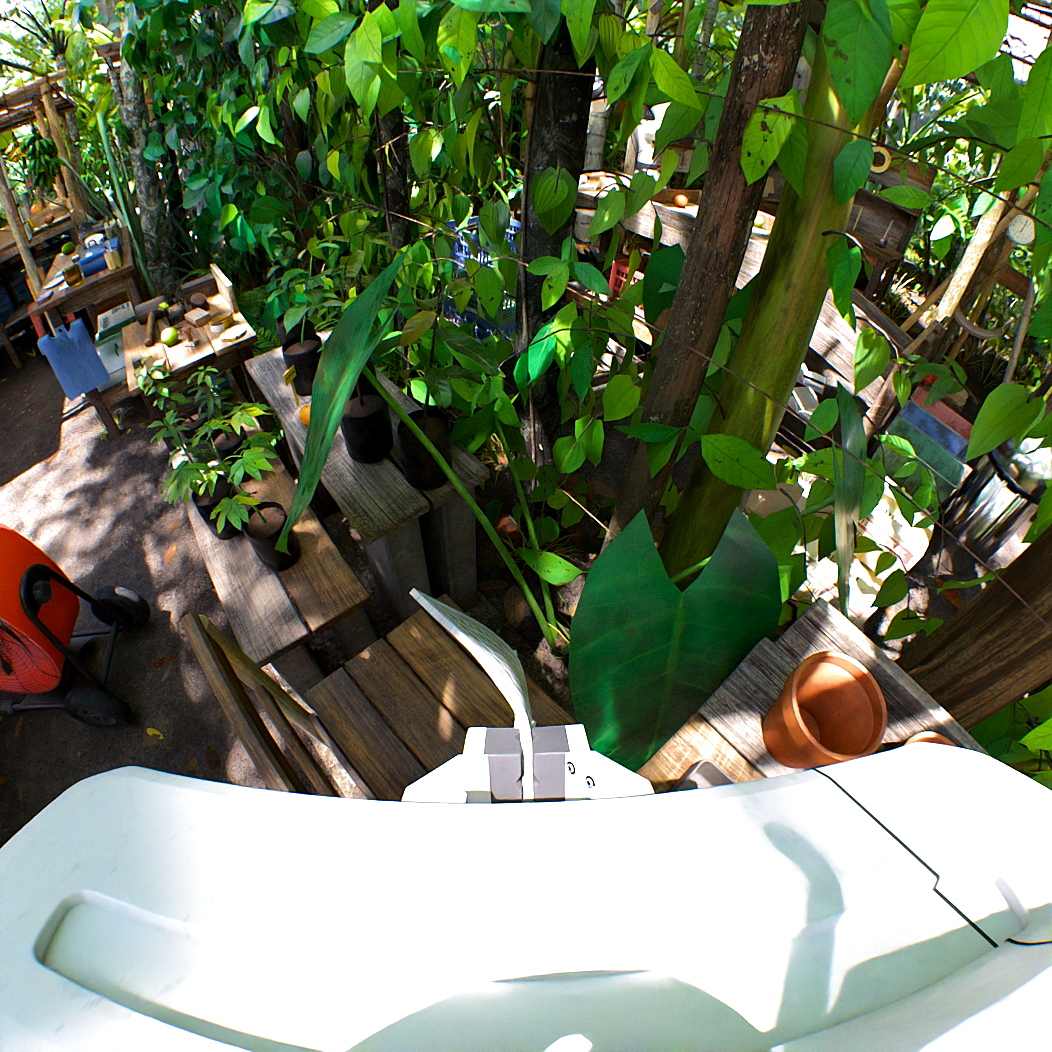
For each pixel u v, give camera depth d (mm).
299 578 1018
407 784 746
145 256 2748
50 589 859
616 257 2853
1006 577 505
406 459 901
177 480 706
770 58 371
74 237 2153
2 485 1623
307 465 671
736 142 470
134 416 1985
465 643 161
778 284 655
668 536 1196
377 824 73
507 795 115
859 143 435
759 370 766
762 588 583
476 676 887
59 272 1483
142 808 66
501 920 53
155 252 2719
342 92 895
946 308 1675
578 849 68
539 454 1423
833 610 500
